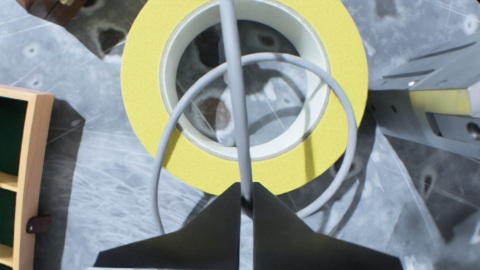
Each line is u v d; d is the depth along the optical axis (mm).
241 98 84
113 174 206
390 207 188
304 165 151
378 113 154
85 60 173
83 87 181
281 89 167
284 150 149
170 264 82
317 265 74
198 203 208
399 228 193
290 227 89
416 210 185
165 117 150
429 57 120
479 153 85
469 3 123
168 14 125
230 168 157
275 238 85
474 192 171
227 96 174
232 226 93
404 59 145
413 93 105
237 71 80
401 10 132
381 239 199
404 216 189
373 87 145
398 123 138
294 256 77
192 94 138
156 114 149
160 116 150
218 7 125
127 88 145
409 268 205
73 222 226
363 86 127
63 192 216
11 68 178
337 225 200
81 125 193
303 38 132
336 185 146
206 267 79
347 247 78
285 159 151
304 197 195
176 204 210
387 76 146
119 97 182
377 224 195
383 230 196
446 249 193
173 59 150
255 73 165
